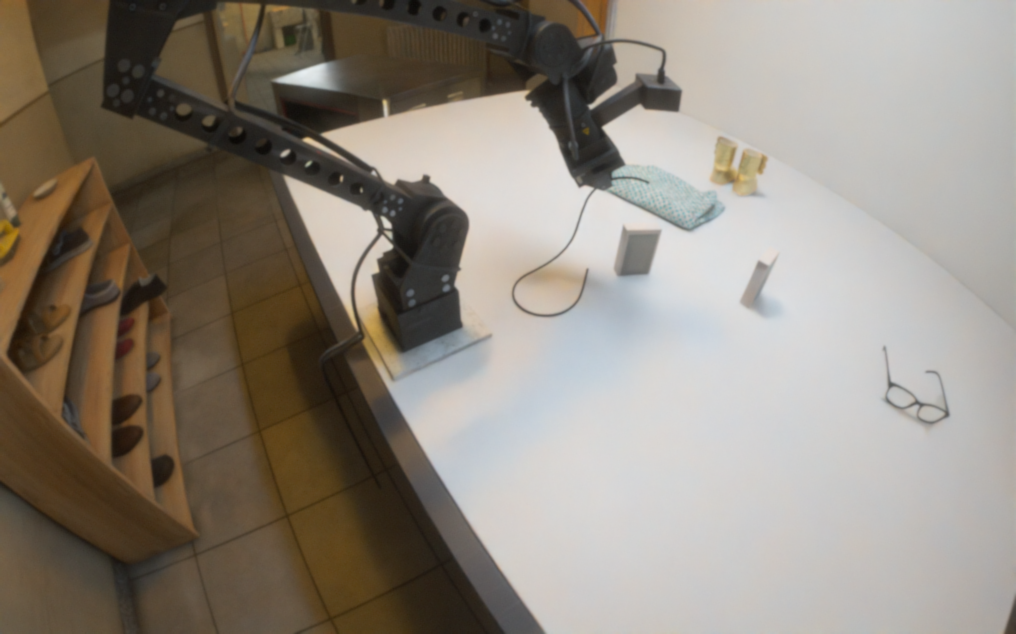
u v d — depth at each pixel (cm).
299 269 189.0
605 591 36.2
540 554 39.2
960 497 36.9
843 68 83.9
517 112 128.7
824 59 87.5
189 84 259.7
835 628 29.6
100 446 72.8
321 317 166.8
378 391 53.7
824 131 97.8
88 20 176.0
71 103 202.6
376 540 105.8
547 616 34.6
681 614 33.8
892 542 35.2
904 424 47.3
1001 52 43.0
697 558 38.0
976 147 59.7
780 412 50.7
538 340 60.1
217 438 124.5
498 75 415.8
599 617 34.3
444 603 94.3
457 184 92.3
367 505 113.1
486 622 91.0
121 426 97.7
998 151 54.4
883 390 52.2
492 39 40.1
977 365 54.4
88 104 213.1
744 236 81.1
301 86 169.8
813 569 35.1
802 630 30.4
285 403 136.7
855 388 52.8
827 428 48.3
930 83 64.2
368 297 65.9
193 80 259.8
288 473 118.3
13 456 50.8
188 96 26.8
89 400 81.4
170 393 130.4
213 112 29.0
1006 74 44.4
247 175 266.3
